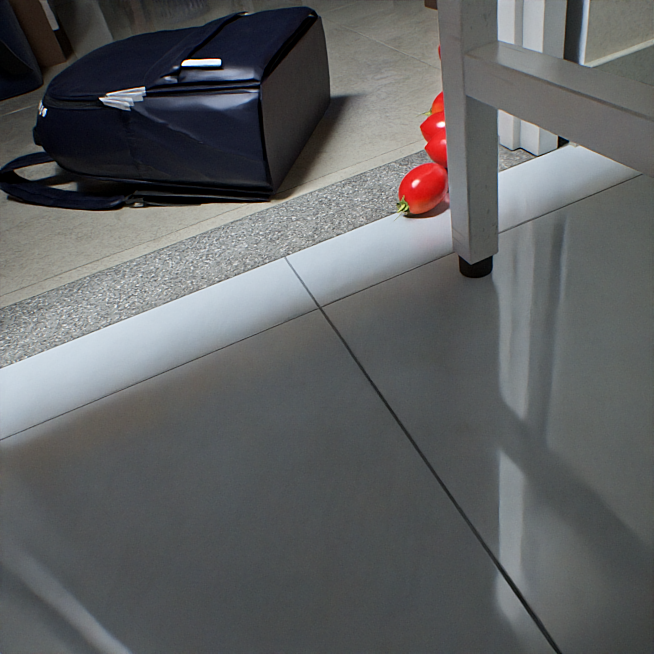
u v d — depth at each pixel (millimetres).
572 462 412
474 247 554
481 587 361
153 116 733
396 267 620
